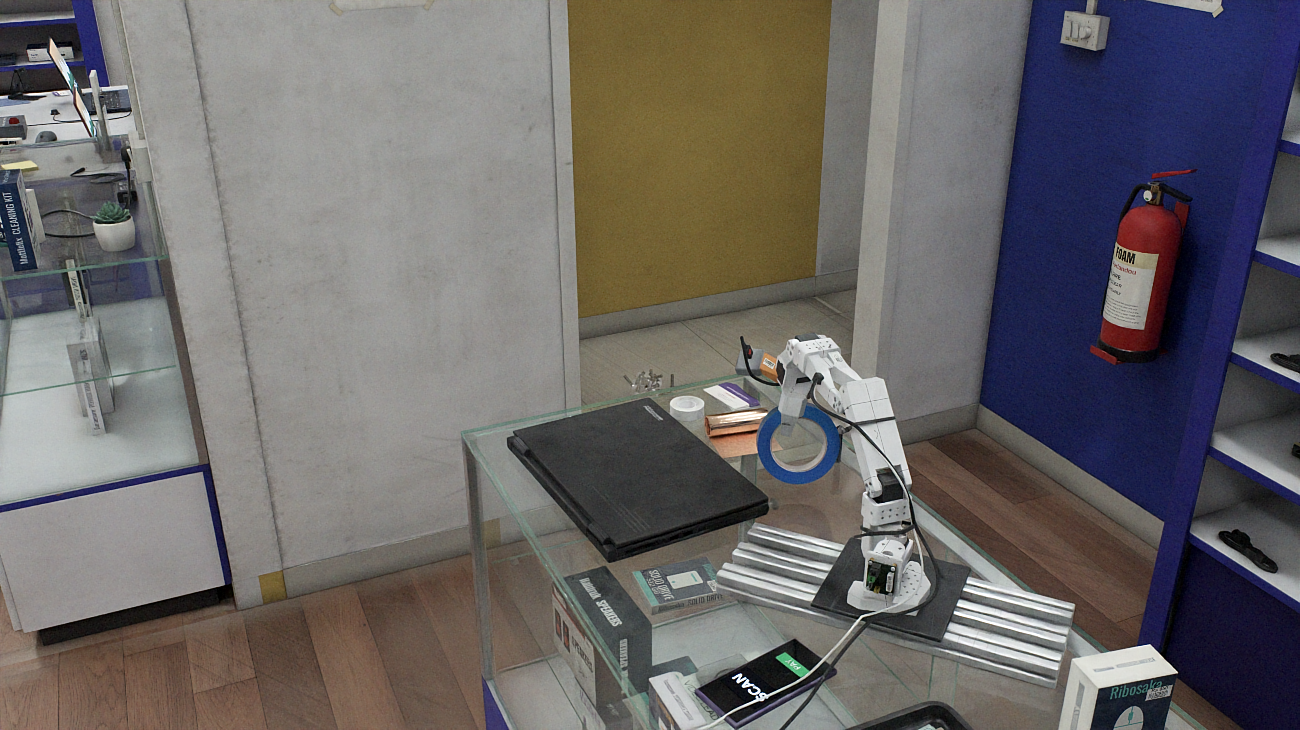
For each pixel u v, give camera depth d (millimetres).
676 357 4306
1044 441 3515
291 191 2592
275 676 2725
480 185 2770
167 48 2372
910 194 3316
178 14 2356
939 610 1393
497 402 3025
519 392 3041
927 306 3512
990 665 1343
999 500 3403
